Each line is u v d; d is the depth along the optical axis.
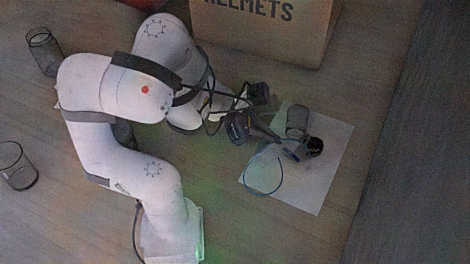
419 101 0.567
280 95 1.165
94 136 0.659
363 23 1.352
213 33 1.265
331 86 1.184
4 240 0.912
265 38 1.202
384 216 0.495
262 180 0.999
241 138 0.842
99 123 0.657
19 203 0.967
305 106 1.140
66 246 0.903
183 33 0.576
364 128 1.092
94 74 0.551
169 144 1.065
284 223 0.932
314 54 1.179
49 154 1.049
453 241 0.221
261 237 0.912
